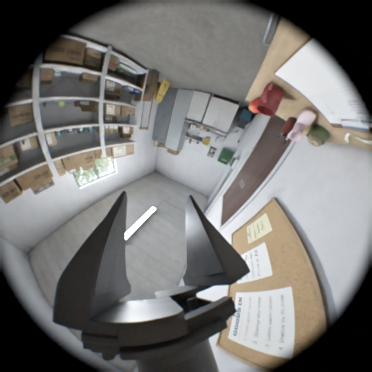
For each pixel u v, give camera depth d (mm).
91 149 1167
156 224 2234
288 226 306
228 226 978
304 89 86
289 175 424
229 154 2626
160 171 4213
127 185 2997
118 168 2356
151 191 3151
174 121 2439
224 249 53
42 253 593
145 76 1244
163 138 2877
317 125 155
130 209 2315
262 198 630
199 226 69
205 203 3531
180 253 1834
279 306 128
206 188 3708
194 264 72
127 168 2685
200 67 879
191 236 81
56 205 1041
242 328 155
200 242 67
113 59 552
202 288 64
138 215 2262
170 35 335
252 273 350
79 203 1573
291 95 144
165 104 2271
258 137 1142
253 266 374
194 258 73
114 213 50
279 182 500
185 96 1963
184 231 2317
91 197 1860
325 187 181
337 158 127
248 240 539
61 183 1065
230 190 1553
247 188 966
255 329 117
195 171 3531
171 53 648
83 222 1529
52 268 577
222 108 1771
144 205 2582
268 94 183
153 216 2393
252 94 276
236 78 867
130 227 1937
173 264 1609
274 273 245
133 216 2187
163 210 2663
